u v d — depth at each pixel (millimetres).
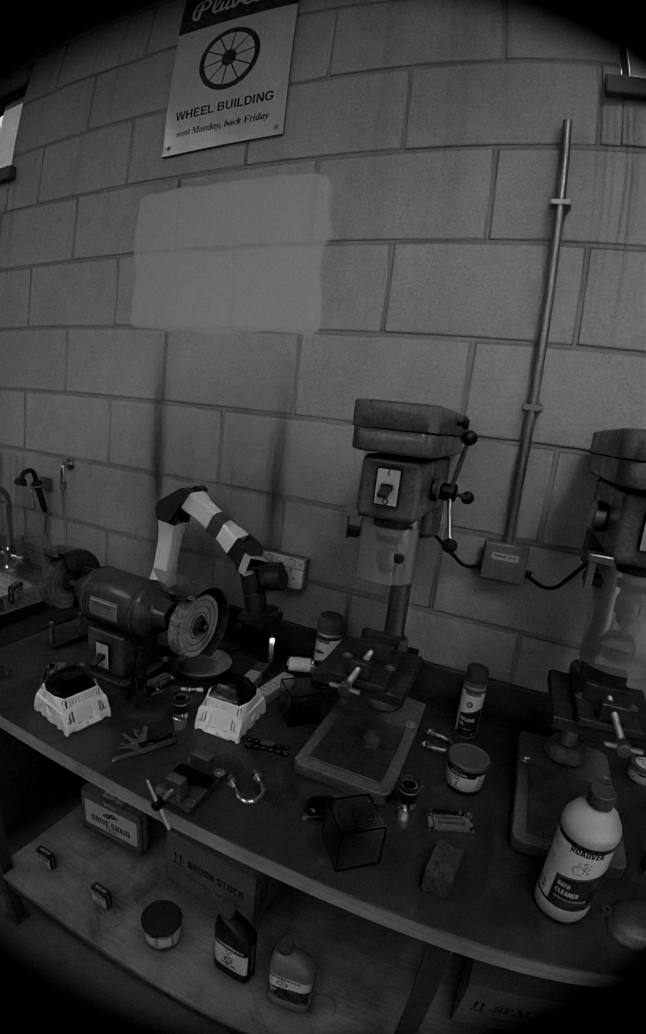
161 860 1361
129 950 1064
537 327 1045
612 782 918
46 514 1727
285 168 1209
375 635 979
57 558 1210
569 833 621
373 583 1283
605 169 936
